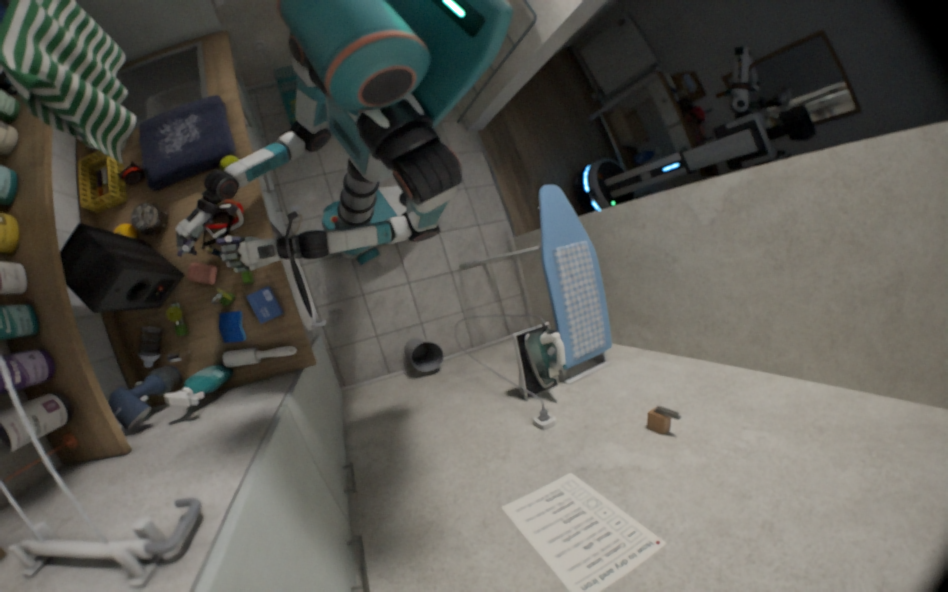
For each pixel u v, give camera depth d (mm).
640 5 1029
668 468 461
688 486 387
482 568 412
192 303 778
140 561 158
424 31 285
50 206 351
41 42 121
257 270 805
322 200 1665
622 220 995
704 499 337
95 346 617
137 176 675
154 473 333
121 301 557
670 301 889
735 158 850
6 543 137
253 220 789
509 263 1911
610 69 1592
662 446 533
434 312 1848
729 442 422
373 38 203
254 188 779
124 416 511
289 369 847
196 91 845
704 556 237
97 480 317
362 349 1791
